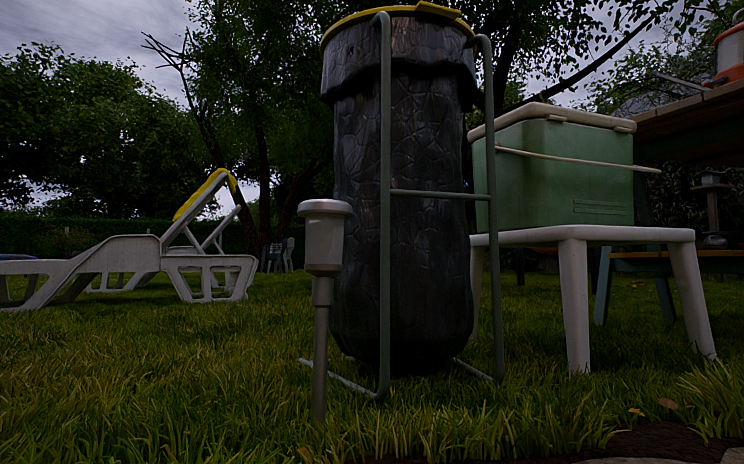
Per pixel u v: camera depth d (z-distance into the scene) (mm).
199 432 609
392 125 911
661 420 716
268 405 740
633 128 1286
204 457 599
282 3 8585
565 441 575
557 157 1061
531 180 1135
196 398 768
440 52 908
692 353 1042
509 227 1198
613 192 1233
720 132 1448
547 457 571
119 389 881
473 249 1333
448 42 927
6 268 2351
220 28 10134
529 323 1734
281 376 930
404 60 889
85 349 1185
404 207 892
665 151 1606
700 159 1940
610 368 1069
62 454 625
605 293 1643
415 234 885
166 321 1812
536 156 1075
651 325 1680
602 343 1326
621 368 999
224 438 583
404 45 894
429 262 881
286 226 12946
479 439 558
